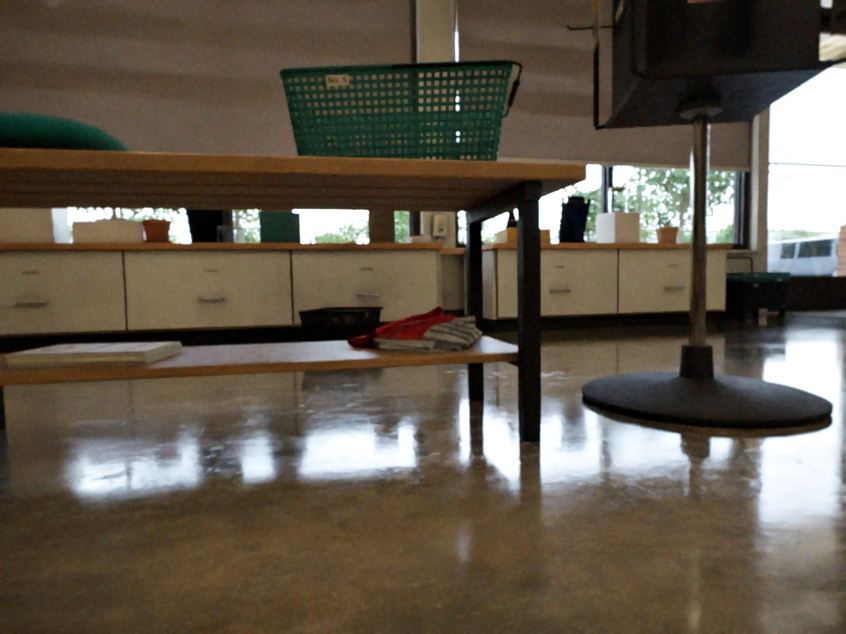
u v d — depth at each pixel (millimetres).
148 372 790
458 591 459
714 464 760
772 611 424
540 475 729
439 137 866
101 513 631
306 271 2500
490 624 414
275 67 2949
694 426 957
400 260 2604
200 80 2860
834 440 861
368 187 886
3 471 784
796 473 719
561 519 594
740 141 3710
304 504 647
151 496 680
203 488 704
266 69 2939
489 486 693
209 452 857
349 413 1099
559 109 3369
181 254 2365
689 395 1066
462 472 746
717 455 798
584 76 3399
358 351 944
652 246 2923
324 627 414
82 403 1241
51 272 2247
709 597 444
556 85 3357
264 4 2918
